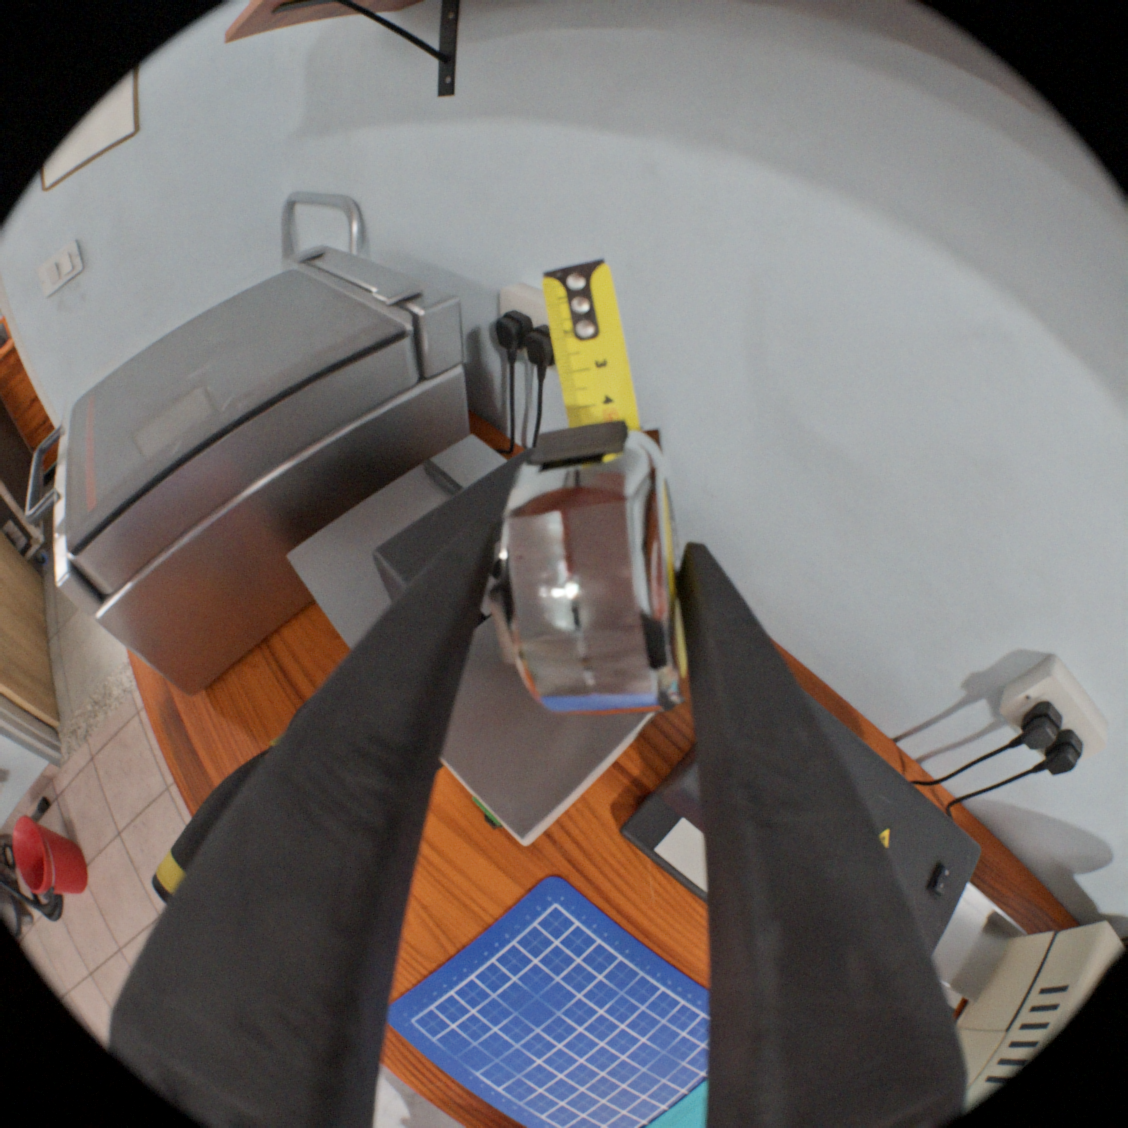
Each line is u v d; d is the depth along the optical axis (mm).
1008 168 106
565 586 83
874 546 355
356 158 479
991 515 255
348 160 492
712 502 469
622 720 298
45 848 542
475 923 332
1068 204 87
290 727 55
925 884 238
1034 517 225
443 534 259
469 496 275
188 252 608
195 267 647
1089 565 197
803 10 106
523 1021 279
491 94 298
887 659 405
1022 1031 116
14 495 986
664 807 384
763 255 276
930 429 263
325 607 324
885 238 205
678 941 332
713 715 71
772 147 210
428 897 340
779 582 463
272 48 350
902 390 264
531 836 283
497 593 98
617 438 95
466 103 320
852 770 293
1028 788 311
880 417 289
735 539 475
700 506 485
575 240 377
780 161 215
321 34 297
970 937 258
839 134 173
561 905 346
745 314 319
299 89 421
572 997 296
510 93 288
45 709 882
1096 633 206
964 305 193
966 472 257
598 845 381
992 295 173
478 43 250
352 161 488
